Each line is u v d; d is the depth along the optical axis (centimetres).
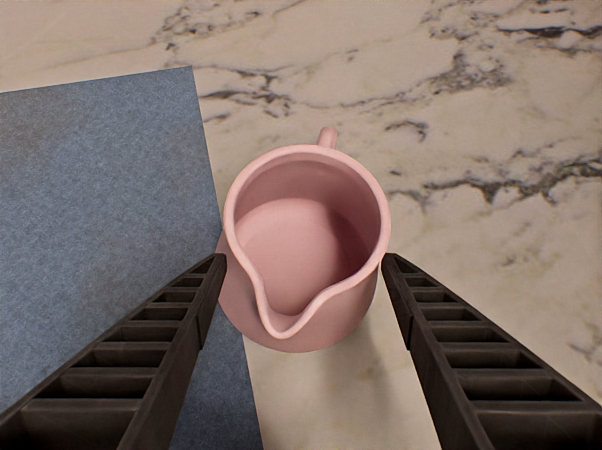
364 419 21.9
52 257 24.1
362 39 32.8
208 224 25.4
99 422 9.2
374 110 30.1
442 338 12.1
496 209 27.3
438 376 10.3
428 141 29.2
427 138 29.3
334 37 32.7
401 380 22.8
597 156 29.4
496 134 29.8
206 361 22.2
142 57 30.9
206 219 25.5
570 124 30.5
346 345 23.4
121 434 9.3
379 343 23.5
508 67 32.4
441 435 10.1
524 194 27.9
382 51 32.4
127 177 26.4
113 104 28.6
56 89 28.8
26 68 29.9
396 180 27.8
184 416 21.1
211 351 22.5
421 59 32.3
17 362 21.8
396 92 30.8
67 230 24.8
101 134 27.6
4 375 21.5
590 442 9.1
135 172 26.6
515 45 33.4
